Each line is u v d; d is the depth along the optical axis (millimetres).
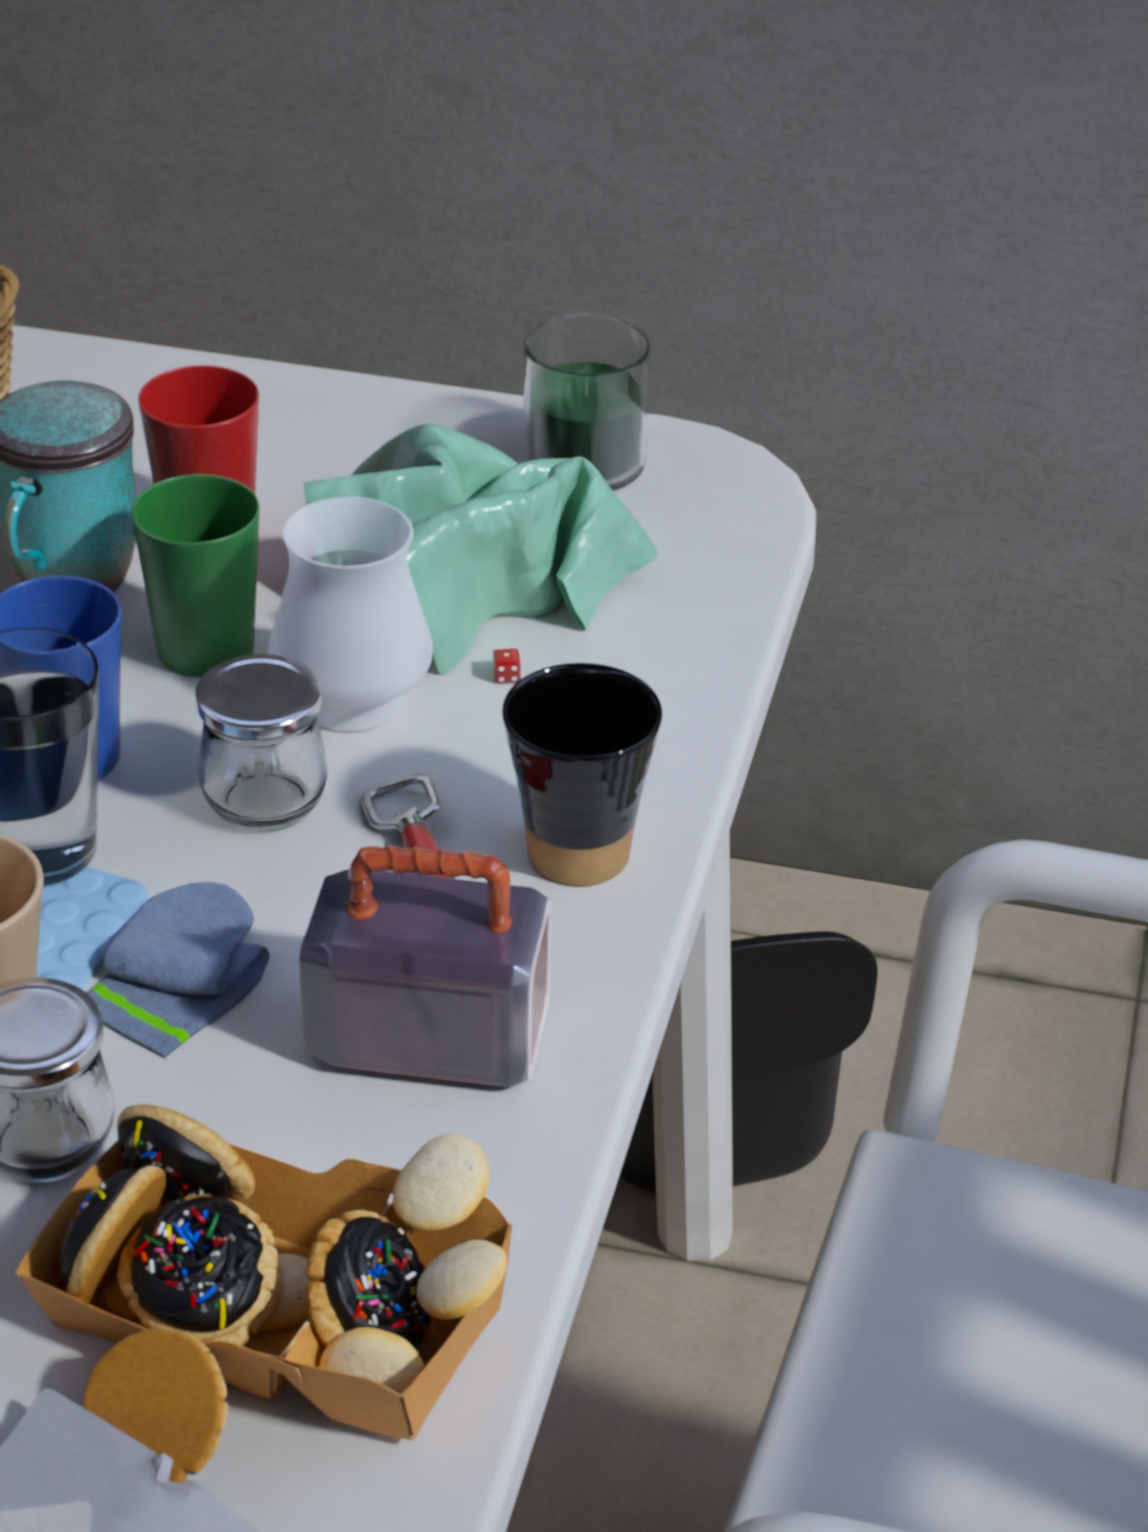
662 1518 2157
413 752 1694
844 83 2265
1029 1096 2510
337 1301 1298
